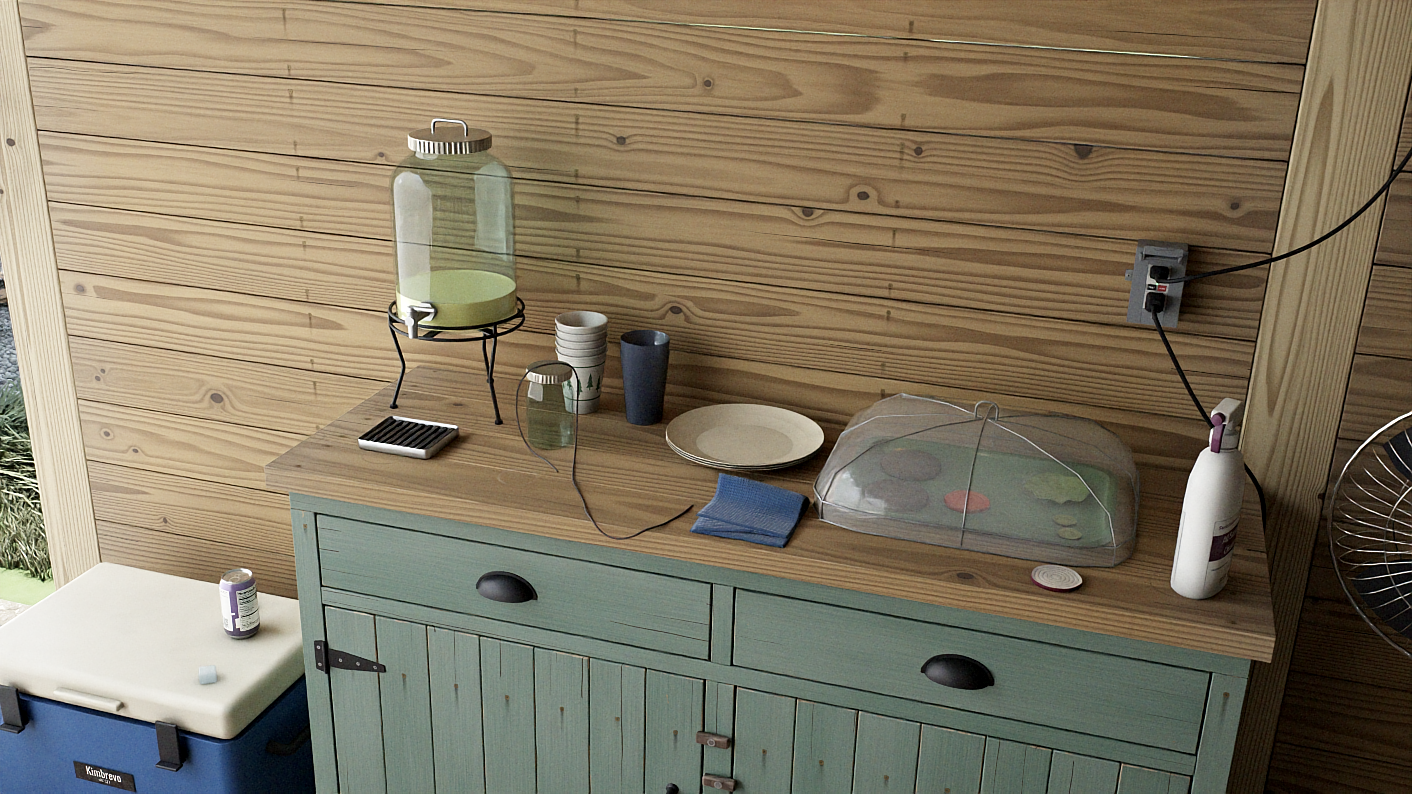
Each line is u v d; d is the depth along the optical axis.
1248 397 2.202
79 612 2.715
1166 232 2.153
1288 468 2.221
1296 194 2.078
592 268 2.469
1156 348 2.219
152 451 2.920
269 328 2.723
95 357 2.879
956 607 1.919
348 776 2.416
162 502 2.960
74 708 2.546
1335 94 2.016
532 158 2.431
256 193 2.625
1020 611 1.892
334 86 2.499
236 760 2.483
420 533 2.190
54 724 2.571
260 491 2.870
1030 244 2.222
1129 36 2.073
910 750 2.055
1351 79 2.003
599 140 2.382
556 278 2.497
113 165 2.701
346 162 2.545
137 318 2.812
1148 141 2.116
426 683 2.291
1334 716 2.340
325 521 2.238
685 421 2.353
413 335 2.259
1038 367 2.287
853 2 2.176
